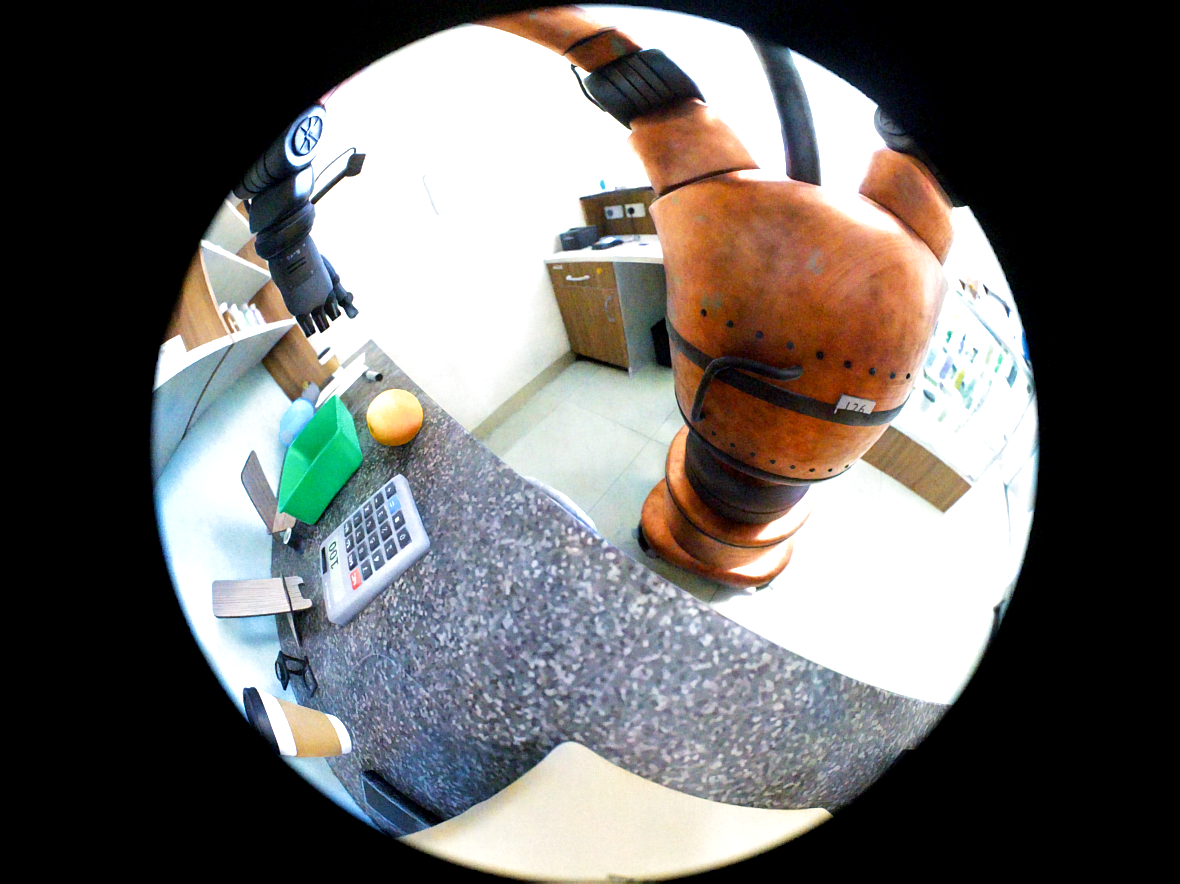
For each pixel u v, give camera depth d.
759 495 0.438
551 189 1.055
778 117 0.080
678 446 0.638
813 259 0.116
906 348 0.108
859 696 0.051
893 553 0.614
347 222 0.481
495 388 1.473
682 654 0.112
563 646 0.126
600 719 0.094
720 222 0.151
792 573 0.761
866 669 0.383
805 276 0.128
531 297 1.369
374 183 0.453
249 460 0.162
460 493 0.211
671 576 0.885
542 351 1.615
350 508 0.228
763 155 2.040
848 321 0.126
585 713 0.098
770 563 0.606
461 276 1.016
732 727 0.075
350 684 0.099
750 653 0.101
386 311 0.831
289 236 0.062
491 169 0.772
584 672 0.114
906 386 0.134
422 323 0.989
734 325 0.200
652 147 0.151
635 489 1.144
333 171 0.262
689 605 0.128
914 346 0.104
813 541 0.805
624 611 0.134
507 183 0.878
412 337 0.982
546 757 0.071
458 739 0.084
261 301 0.324
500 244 1.066
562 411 1.547
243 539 0.147
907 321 0.094
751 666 0.096
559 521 0.179
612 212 1.275
